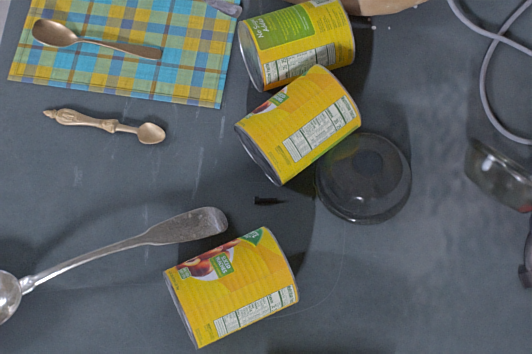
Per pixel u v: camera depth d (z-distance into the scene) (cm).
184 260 79.2
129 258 79.2
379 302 77.9
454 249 80.3
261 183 82.7
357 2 87.6
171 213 81.2
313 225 81.0
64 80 86.8
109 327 76.3
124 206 81.4
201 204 81.6
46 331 76.1
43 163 83.1
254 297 71.0
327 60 83.2
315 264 79.3
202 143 84.4
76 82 86.7
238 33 86.5
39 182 82.2
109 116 85.5
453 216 81.7
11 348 75.3
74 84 86.6
